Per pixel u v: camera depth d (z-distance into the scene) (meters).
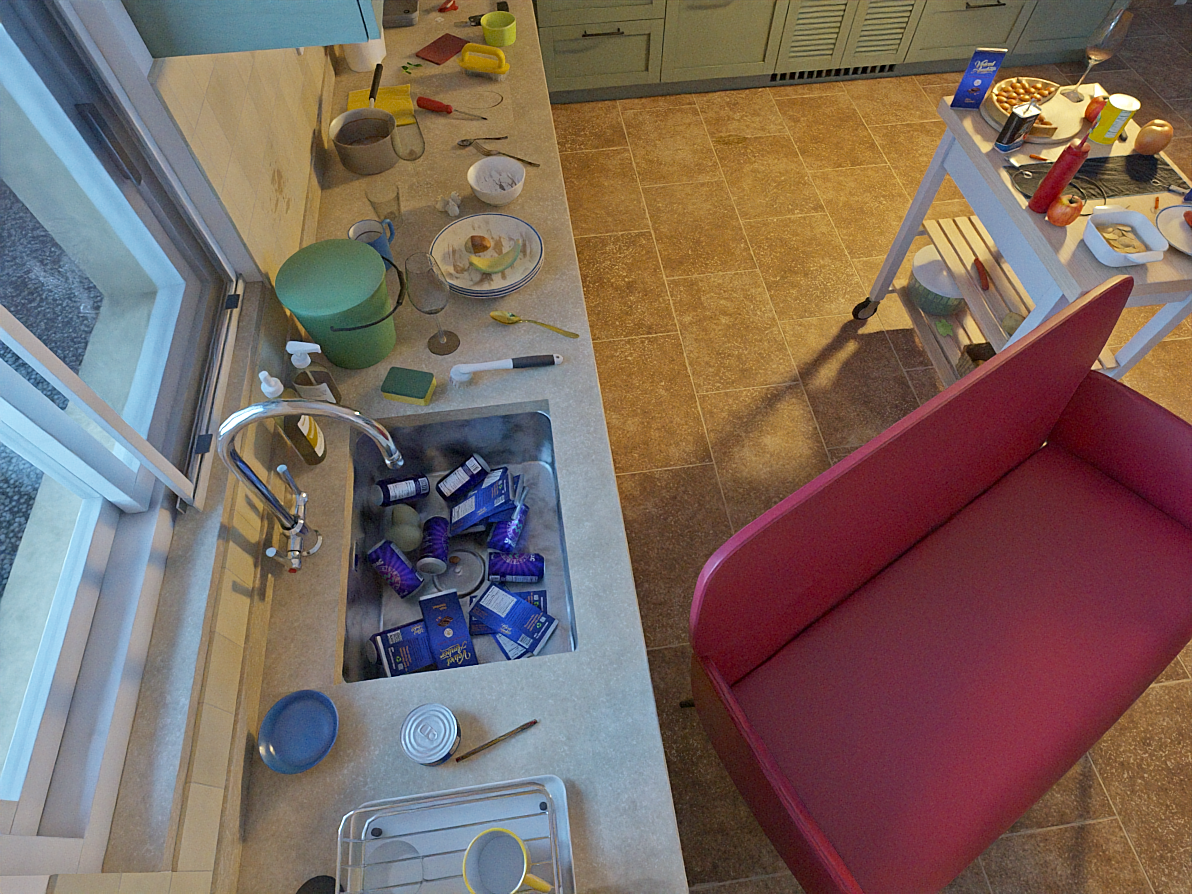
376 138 1.831
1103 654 1.453
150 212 1.101
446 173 1.760
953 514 1.688
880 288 2.533
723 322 2.697
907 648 1.471
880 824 1.288
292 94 1.610
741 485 2.304
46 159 0.813
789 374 2.557
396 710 1.056
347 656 1.169
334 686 1.076
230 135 1.228
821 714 1.401
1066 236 1.670
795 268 2.858
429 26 2.154
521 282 1.503
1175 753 1.855
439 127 1.867
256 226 1.298
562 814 0.974
